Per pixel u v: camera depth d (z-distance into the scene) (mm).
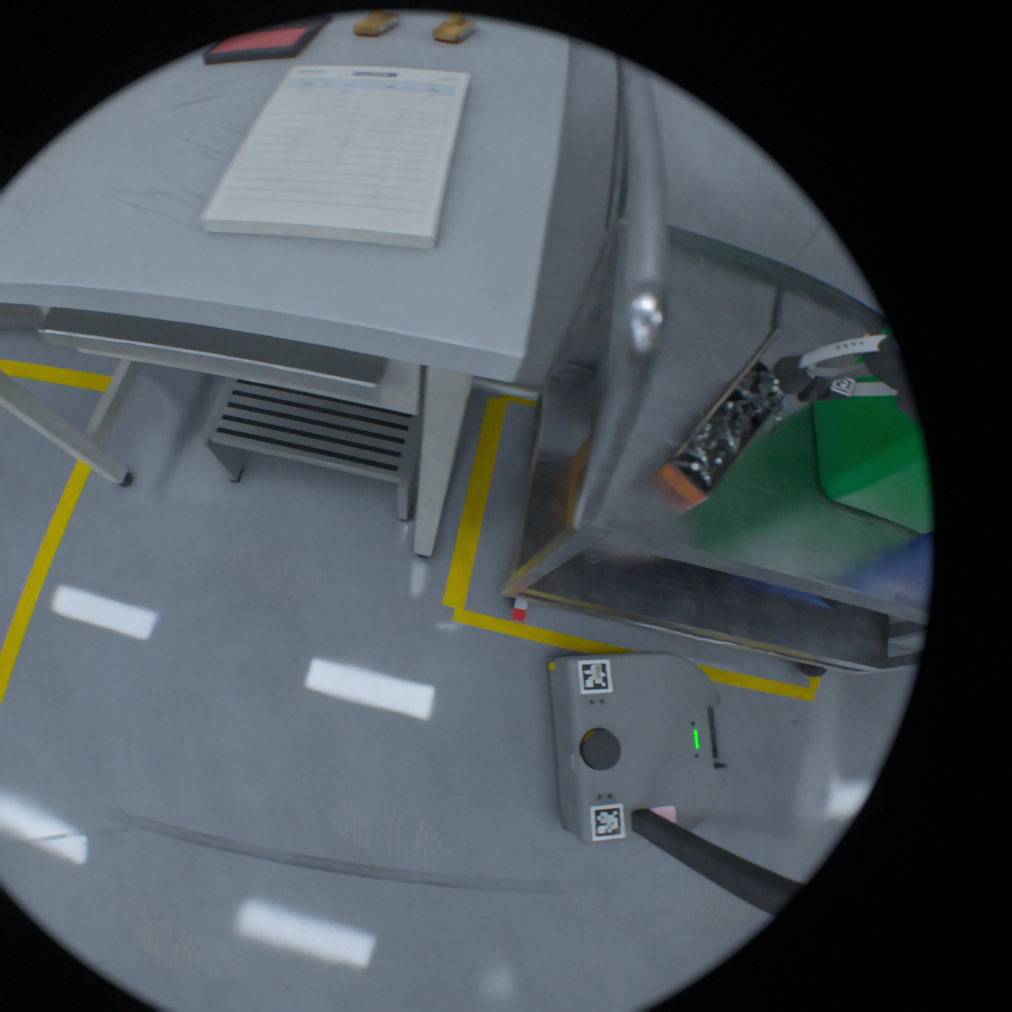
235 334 403
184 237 320
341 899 875
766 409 523
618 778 792
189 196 333
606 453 341
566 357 905
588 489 406
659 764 796
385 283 303
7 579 1064
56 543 1089
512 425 1166
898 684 965
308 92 356
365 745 961
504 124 356
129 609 1044
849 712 955
